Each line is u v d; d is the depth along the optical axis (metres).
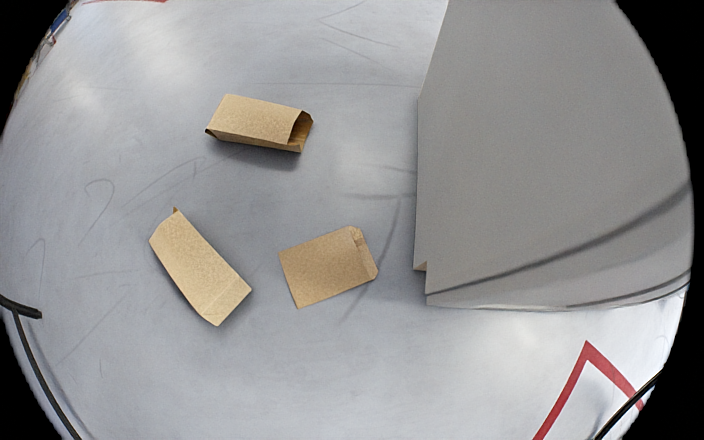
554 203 0.189
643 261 0.100
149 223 0.716
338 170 0.763
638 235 0.099
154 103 0.859
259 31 0.967
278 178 0.756
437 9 1.036
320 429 0.562
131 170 0.772
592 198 0.143
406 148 0.786
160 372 0.590
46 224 0.713
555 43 0.167
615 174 0.119
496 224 0.291
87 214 0.725
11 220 0.719
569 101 0.164
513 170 0.262
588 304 0.397
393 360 0.615
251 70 0.889
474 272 0.334
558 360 0.594
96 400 0.535
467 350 0.618
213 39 0.964
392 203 0.734
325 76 0.873
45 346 0.562
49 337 0.578
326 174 0.759
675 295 0.597
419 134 0.784
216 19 1.018
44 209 0.734
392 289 0.667
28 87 1.187
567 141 0.172
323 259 0.683
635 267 0.114
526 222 0.230
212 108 0.838
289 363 0.612
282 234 0.708
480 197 0.343
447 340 0.627
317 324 0.642
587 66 0.132
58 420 0.441
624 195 0.111
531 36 0.205
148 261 0.682
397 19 0.992
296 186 0.748
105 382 0.562
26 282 0.632
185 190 0.747
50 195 0.753
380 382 0.599
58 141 0.840
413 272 0.679
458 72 0.451
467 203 0.386
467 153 0.401
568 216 0.170
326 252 0.688
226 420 0.561
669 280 0.181
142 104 0.862
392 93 0.851
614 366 0.560
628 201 0.107
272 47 0.928
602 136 0.130
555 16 0.154
